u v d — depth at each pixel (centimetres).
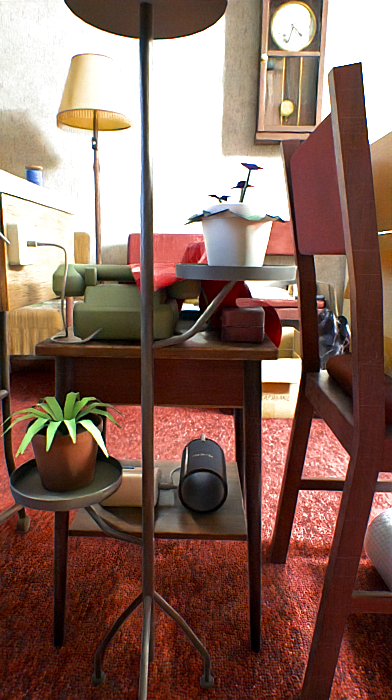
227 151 238.0
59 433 60.5
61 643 79.5
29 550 104.6
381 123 233.9
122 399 73.3
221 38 228.0
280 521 99.3
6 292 66.1
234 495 90.1
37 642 79.9
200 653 71.0
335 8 224.4
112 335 71.4
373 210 54.1
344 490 63.0
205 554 104.1
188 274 51.5
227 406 74.7
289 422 187.6
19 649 78.5
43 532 111.4
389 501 128.0
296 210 83.9
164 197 243.1
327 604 64.3
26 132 238.3
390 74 229.5
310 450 160.8
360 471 60.4
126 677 73.6
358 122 52.3
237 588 93.6
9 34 229.7
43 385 234.6
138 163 240.1
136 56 230.4
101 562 100.9
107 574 97.1
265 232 52.5
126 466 101.7
